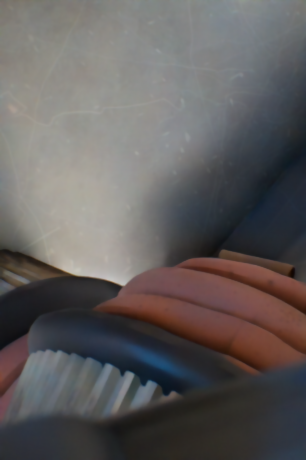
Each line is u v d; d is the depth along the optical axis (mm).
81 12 272
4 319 241
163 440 61
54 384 182
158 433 63
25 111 272
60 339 184
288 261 295
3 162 273
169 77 291
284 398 62
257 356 177
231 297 183
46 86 273
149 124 292
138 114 289
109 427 63
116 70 282
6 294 243
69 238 289
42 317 191
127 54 282
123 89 285
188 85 295
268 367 177
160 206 302
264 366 177
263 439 59
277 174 321
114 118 286
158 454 60
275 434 59
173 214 305
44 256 287
